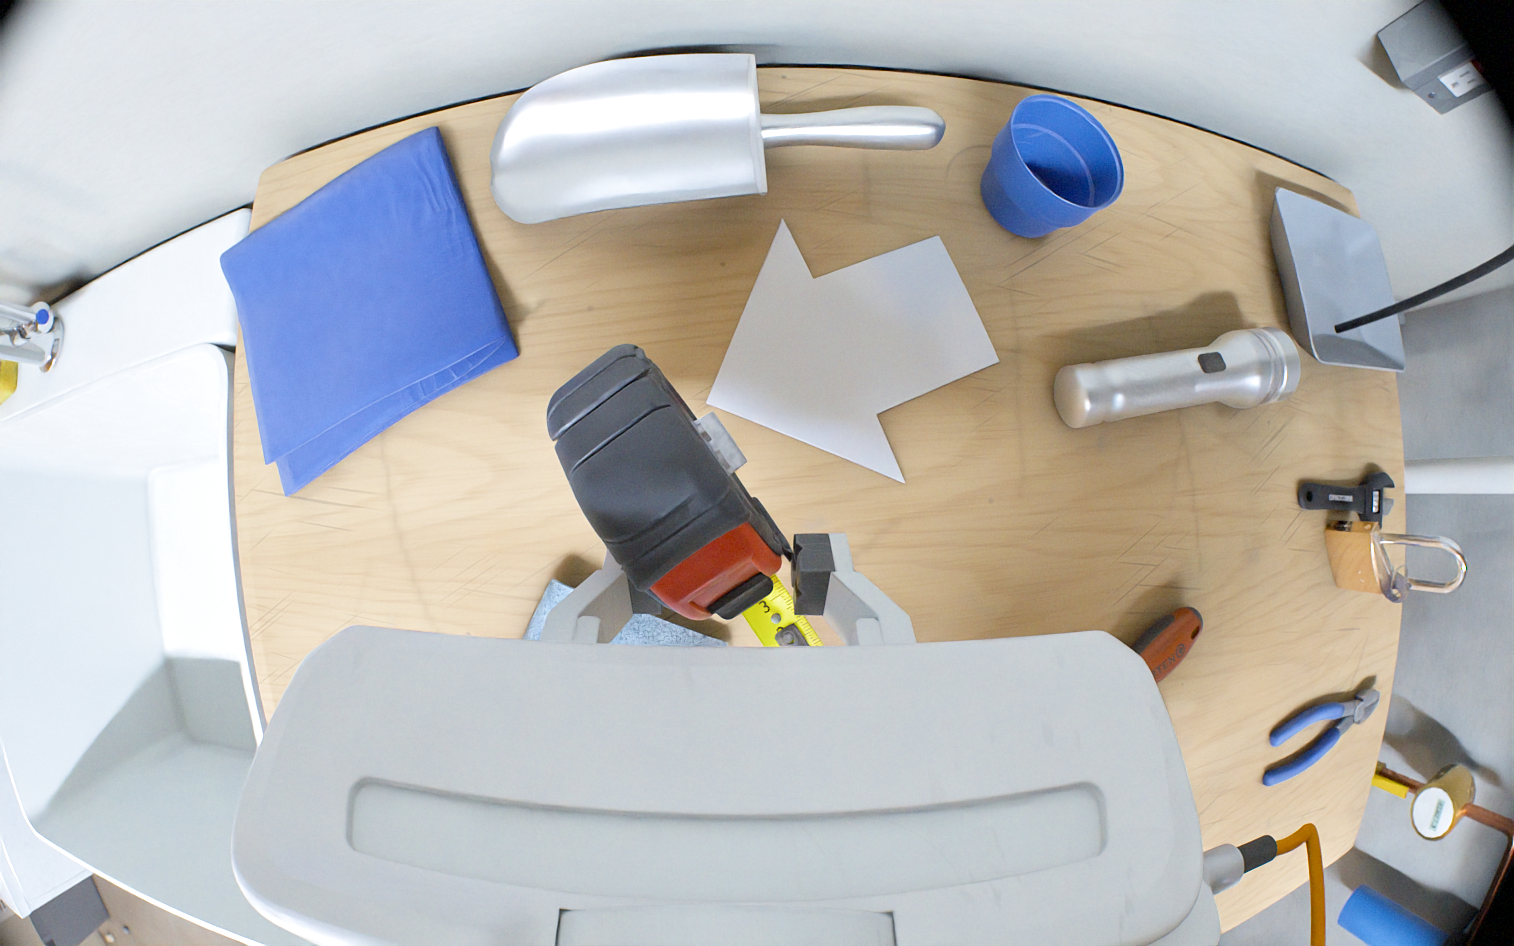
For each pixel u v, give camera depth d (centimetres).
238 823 7.2
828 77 25.8
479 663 11.3
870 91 25.8
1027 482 26.0
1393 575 20.8
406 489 25.5
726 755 10.0
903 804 9.1
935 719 10.4
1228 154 26.3
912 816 9.1
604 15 22.5
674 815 9.1
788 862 8.6
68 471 45.4
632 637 24.2
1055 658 11.4
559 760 9.8
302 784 8.4
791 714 10.6
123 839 35.2
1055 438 26.0
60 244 23.4
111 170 20.0
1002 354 26.0
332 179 25.3
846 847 8.7
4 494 34.5
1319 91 19.5
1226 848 8.3
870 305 25.7
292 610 25.4
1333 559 26.0
